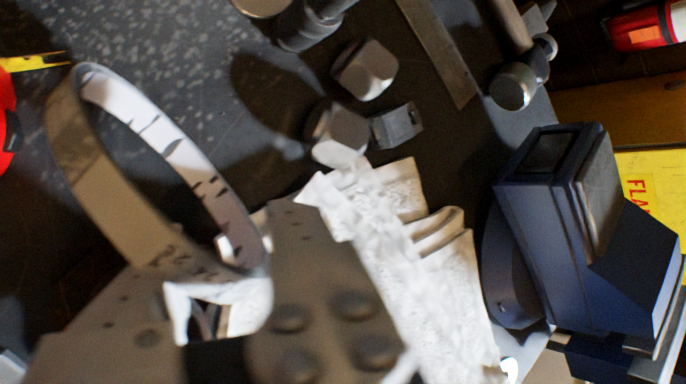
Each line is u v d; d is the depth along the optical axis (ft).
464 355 0.833
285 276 0.214
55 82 0.516
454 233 0.869
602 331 0.854
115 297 0.254
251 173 0.696
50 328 0.506
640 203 2.980
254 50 0.696
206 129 0.654
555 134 0.863
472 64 0.993
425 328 0.764
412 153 0.883
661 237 0.787
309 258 0.229
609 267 0.761
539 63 1.004
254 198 0.699
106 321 0.225
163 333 0.187
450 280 0.850
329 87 0.776
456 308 0.861
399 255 0.738
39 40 0.497
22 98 0.488
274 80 0.717
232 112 0.678
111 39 0.563
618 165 2.968
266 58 0.708
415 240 0.824
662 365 0.760
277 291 0.202
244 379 0.175
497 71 1.048
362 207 0.749
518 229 0.884
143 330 0.189
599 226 0.743
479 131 1.001
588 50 3.971
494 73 1.040
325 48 0.771
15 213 0.485
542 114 1.167
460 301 0.869
